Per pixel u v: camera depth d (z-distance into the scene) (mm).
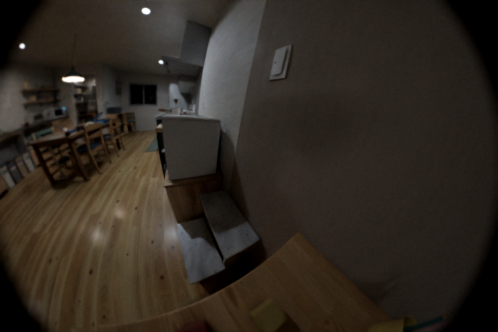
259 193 419
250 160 449
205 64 1064
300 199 267
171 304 290
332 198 194
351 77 126
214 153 653
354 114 141
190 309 82
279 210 335
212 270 415
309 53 178
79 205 441
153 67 2017
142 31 652
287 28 195
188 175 619
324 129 199
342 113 160
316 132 215
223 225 460
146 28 625
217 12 604
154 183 1164
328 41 131
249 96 407
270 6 202
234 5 390
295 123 259
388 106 88
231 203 601
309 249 215
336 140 180
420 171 56
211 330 61
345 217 167
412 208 62
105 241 394
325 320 66
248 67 386
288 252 208
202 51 1016
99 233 406
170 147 484
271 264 179
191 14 593
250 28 323
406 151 75
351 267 134
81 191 557
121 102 2287
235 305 103
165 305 272
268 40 265
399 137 82
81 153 635
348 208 164
